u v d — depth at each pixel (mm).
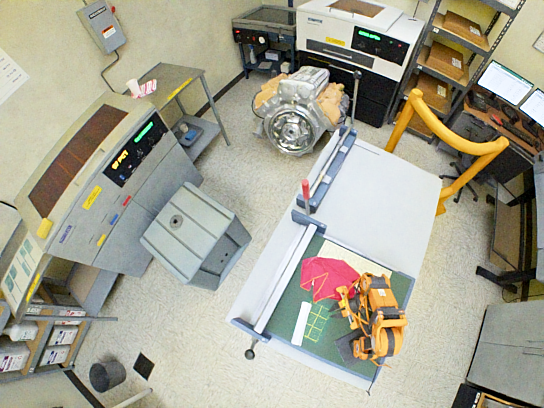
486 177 1692
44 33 596
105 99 1148
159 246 1273
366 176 1160
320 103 1627
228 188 2086
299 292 900
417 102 1248
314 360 831
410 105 1319
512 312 1389
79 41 811
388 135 2468
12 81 565
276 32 1914
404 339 1686
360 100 2188
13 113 644
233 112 2470
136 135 1100
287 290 899
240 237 1668
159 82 1347
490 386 1204
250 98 2576
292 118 1765
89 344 1402
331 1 1586
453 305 1805
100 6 744
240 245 1779
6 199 761
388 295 625
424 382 1549
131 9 990
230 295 1735
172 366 1465
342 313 763
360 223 1062
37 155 892
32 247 811
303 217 947
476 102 1726
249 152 2253
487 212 2195
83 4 692
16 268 747
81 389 1177
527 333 1146
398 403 1480
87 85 1034
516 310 1356
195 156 1859
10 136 676
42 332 962
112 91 1235
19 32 479
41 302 954
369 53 1642
